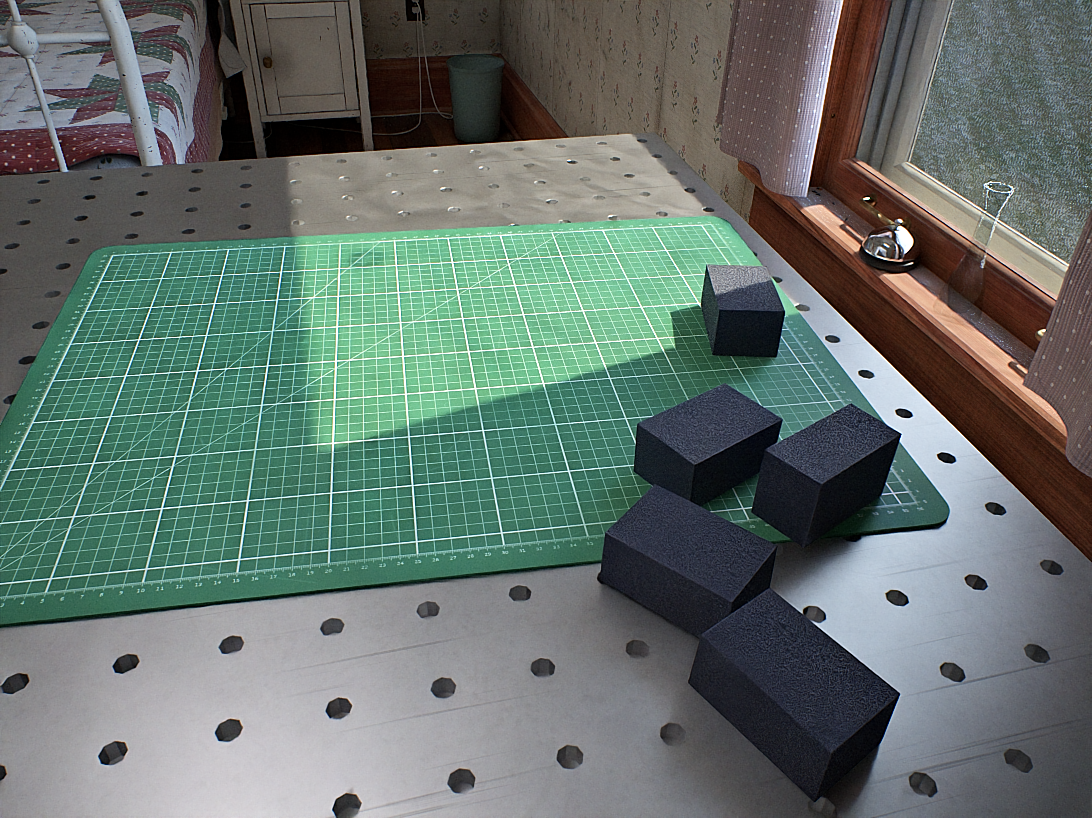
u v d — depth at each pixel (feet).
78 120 5.404
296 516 1.752
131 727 1.378
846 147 4.718
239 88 11.040
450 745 1.367
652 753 1.364
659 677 1.477
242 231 2.785
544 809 1.288
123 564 1.639
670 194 3.101
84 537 1.692
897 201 4.356
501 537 1.719
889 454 1.756
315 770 1.328
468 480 1.850
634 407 2.071
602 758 1.355
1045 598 1.637
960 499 1.852
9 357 2.190
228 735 1.414
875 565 1.694
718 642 1.374
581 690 1.453
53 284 2.487
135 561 1.646
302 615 1.564
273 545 1.687
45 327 2.341
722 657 1.361
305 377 2.137
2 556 1.648
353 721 1.396
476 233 2.795
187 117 6.300
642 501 1.626
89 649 1.494
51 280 2.505
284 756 1.345
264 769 1.327
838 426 1.758
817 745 1.253
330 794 1.298
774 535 1.741
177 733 1.372
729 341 2.234
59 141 5.093
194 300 2.418
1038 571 1.692
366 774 1.325
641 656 1.559
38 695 1.420
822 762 1.255
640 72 7.035
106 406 2.025
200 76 7.741
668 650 1.522
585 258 2.675
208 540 1.694
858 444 1.713
